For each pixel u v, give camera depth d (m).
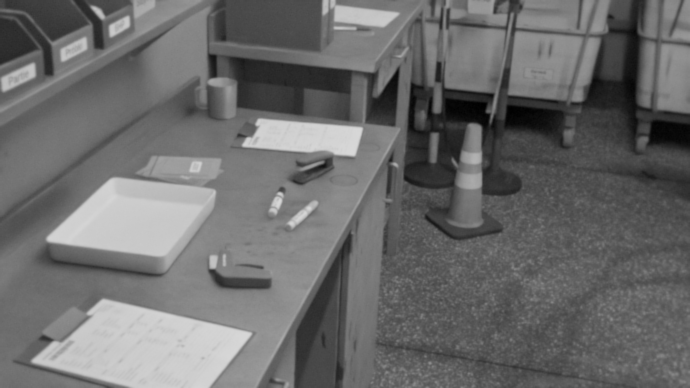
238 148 2.374
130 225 1.939
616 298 3.584
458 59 4.885
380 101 5.631
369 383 2.835
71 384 1.440
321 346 2.331
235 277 1.725
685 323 3.439
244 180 2.190
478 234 4.004
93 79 2.071
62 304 1.651
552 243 3.990
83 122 2.052
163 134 2.439
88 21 1.643
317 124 2.555
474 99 5.076
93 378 1.452
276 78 2.926
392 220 3.750
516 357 3.181
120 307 1.645
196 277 1.762
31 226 1.861
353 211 2.064
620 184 4.624
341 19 3.049
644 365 3.174
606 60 6.232
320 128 2.527
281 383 1.630
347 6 3.229
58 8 1.647
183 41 2.544
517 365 3.138
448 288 3.592
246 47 2.696
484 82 4.914
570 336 3.320
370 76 2.852
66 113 1.974
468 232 3.998
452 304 3.484
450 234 3.980
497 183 4.440
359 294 2.436
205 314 1.644
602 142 5.162
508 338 3.288
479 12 4.532
